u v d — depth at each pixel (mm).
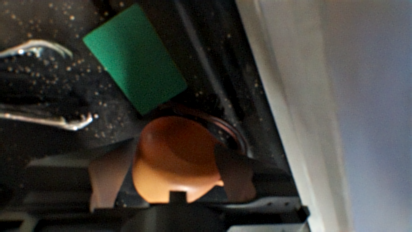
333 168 100
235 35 150
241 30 150
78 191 108
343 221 121
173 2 190
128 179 267
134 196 281
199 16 198
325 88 75
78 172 101
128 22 172
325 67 70
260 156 287
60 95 209
